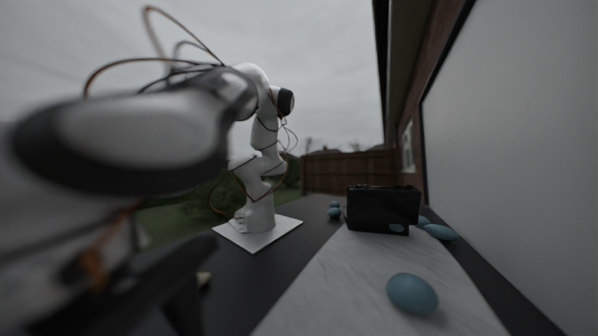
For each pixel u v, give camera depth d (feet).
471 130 1.211
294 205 2.856
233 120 0.471
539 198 0.691
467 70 1.222
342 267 1.042
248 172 1.604
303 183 14.091
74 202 0.343
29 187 0.298
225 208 6.533
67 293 0.230
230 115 0.449
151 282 0.318
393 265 1.059
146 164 0.238
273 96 1.223
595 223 0.507
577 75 0.533
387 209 1.399
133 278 0.341
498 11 0.871
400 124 9.105
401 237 1.489
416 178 5.183
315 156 13.658
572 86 0.548
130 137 0.228
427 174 2.646
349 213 1.517
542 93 0.654
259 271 1.010
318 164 13.457
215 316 0.702
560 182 0.603
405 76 5.136
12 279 0.213
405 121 7.019
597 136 0.491
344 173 11.797
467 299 0.780
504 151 0.883
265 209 1.687
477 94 1.108
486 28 0.977
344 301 0.774
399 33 3.501
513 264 0.861
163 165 0.253
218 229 1.682
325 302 0.769
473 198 1.236
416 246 1.315
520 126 0.769
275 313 0.712
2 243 0.258
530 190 0.733
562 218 0.603
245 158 1.637
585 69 0.511
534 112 0.693
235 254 1.215
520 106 0.763
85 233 0.327
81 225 0.328
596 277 0.511
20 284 0.200
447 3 2.212
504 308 0.730
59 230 0.302
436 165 2.130
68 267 0.248
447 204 1.801
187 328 0.466
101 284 0.271
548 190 0.650
